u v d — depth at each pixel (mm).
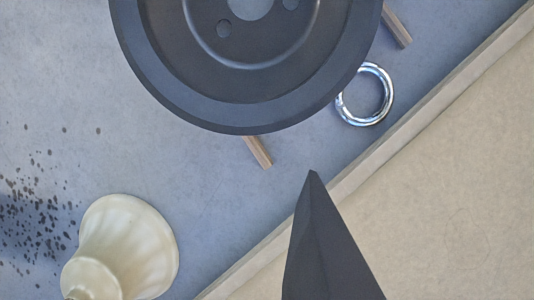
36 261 270
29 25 224
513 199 203
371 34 170
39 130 242
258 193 237
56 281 273
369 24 169
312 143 226
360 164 208
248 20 211
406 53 207
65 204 254
